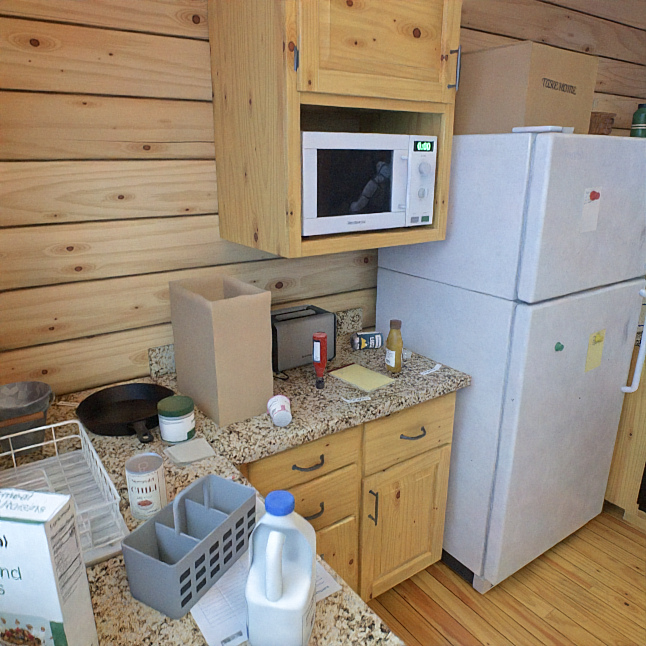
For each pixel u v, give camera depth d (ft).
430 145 5.453
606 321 6.350
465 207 5.823
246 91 4.911
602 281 6.053
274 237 4.944
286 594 2.519
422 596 6.712
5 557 2.214
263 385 4.976
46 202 4.925
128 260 5.492
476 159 5.593
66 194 4.999
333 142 4.784
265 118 4.713
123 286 5.553
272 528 2.583
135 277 5.628
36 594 2.255
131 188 5.321
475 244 5.798
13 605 2.297
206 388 4.892
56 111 4.783
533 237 5.197
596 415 6.840
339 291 7.255
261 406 5.019
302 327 5.922
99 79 4.924
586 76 5.830
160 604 2.787
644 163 5.934
